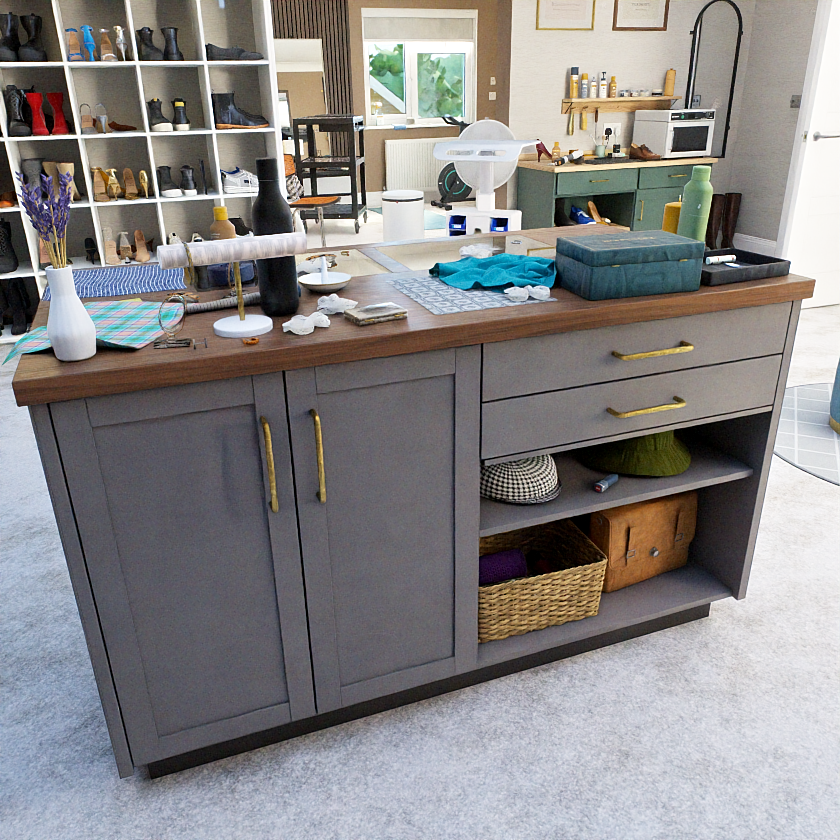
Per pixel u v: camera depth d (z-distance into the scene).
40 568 2.212
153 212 4.624
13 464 2.846
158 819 1.436
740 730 1.607
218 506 1.280
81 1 4.102
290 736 1.606
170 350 1.191
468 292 1.491
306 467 1.306
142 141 4.458
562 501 1.622
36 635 1.936
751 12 5.539
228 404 1.213
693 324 1.489
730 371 1.571
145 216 4.617
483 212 4.435
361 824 1.418
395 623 1.514
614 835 1.387
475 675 1.733
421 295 1.474
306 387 1.250
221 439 1.237
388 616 1.501
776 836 1.379
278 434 1.264
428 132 8.980
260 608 1.387
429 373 1.322
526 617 1.722
